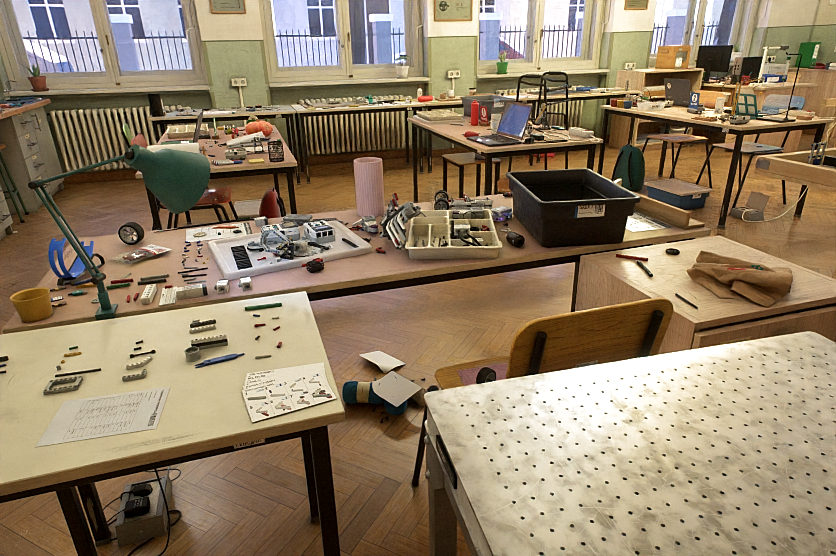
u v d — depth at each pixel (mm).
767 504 665
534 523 644
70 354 1155
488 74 6717
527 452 753
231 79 5764
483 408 845
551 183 2013
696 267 1434
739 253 1612
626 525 639
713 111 4543
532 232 1782
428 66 6366
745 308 1290
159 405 989
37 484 841
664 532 630
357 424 2064
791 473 711
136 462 877
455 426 807
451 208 2113
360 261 1619
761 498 674
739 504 665
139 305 1375
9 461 867
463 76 6534
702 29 7490
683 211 1814
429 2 6117
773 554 602
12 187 4731
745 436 776
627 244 1736
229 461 1898
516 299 3027
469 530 700
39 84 5324
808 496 676
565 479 706
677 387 886
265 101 5981
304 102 5765
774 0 7431
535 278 3288
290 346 1172
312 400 988
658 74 7023
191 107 5914
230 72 5778
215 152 3326
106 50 5550
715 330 1244
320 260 1547
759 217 4200
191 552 1565
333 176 5935
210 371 1089
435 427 836
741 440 769
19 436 922
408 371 2388
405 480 1797
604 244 1710
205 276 1539
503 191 3392
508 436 784
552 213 1630
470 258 1616
